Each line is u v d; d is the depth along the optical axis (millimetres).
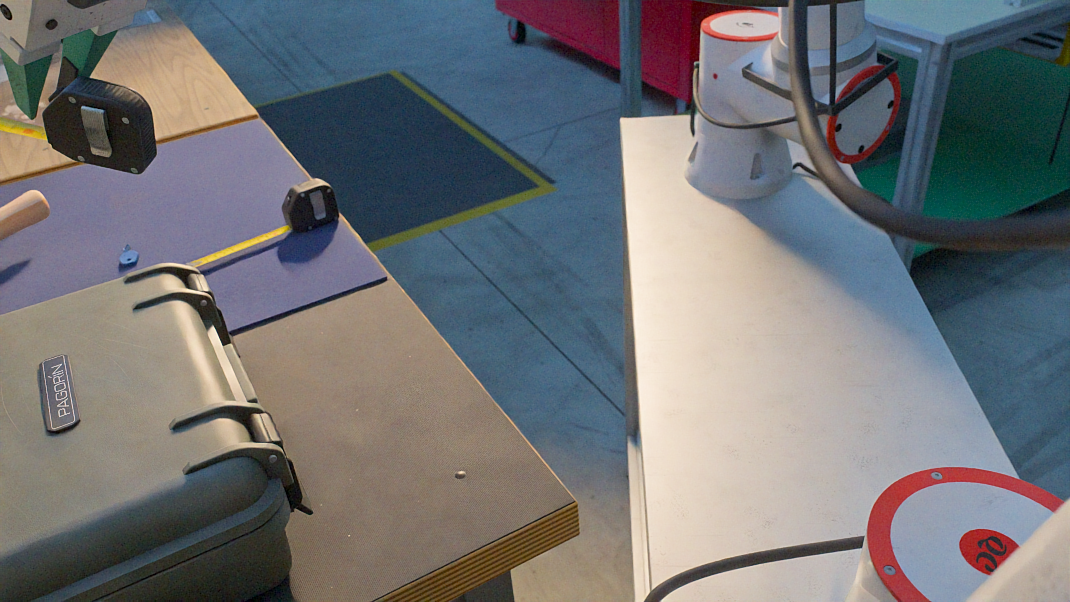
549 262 2579
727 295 984
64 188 1133
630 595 1614
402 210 2894
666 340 925
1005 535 434
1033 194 2240
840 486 742
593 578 1651
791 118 973
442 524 627
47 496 518
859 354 883
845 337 907
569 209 2835
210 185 1108
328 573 599
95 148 526
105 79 1488
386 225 2818
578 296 2424
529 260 2597
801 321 935
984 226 184
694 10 2881
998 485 461
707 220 1124
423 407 733
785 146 1168
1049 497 452
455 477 664
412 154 3249
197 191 1097
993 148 2465
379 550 612
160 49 1604
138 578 513
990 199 2235
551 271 2538
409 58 4164
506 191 2951
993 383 2012
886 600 421
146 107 524
